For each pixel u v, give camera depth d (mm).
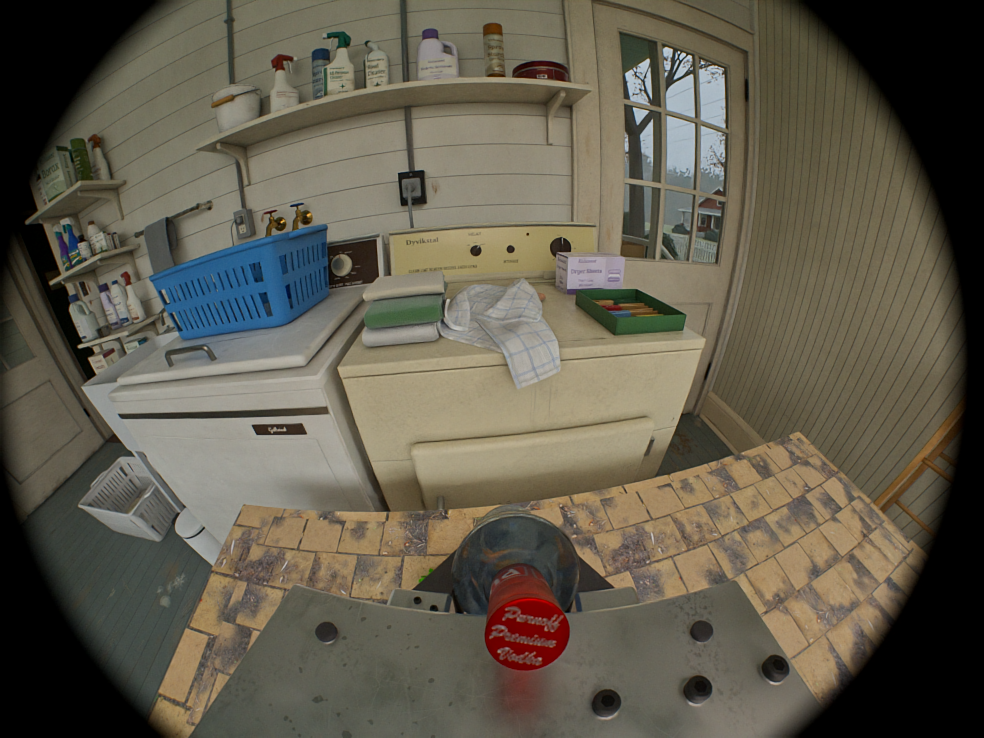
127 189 722
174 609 631
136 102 549
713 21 586
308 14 566
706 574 296
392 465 581
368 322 486
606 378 519
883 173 387
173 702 134
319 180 914
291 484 560
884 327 499
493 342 506
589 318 601
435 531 415
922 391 377
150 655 451
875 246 485
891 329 474
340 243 877
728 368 1384
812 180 660
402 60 714
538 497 617
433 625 62
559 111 861
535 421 552
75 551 646
